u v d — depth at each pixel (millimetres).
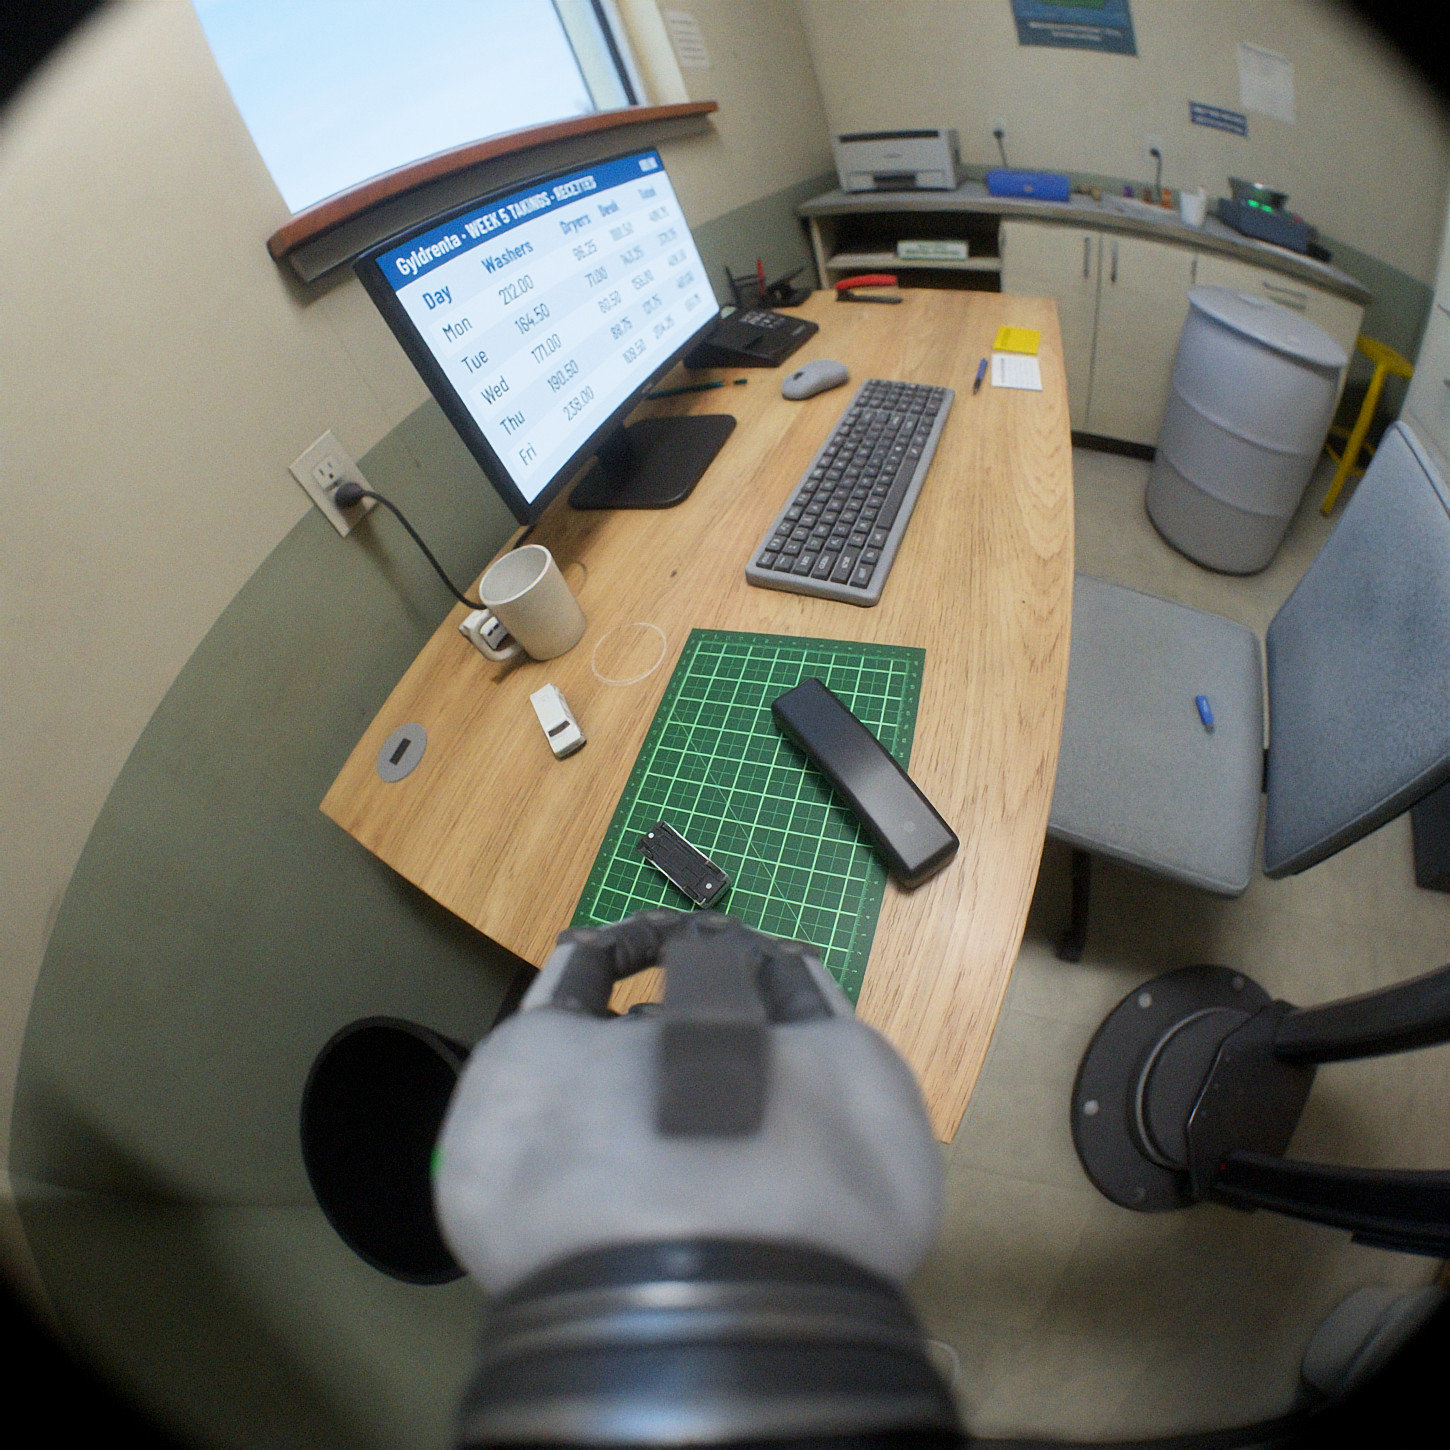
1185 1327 326
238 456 418
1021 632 455
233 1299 226
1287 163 616
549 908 419
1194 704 621
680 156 846
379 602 638
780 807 421
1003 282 1281
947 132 1024
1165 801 566
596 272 527
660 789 455
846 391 762
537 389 501
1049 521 521
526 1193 56
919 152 1116
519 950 403
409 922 762
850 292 996
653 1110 67
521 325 461
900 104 1203
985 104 1079
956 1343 487
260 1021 515
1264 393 781
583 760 494
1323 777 386
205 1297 194
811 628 515
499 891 438
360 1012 677
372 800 533
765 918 376
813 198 1412
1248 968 720
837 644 494
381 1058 612
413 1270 362
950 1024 305
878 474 599
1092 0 521
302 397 462
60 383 205
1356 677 360
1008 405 660
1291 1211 247
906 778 371
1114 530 1412
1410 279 553
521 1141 67
